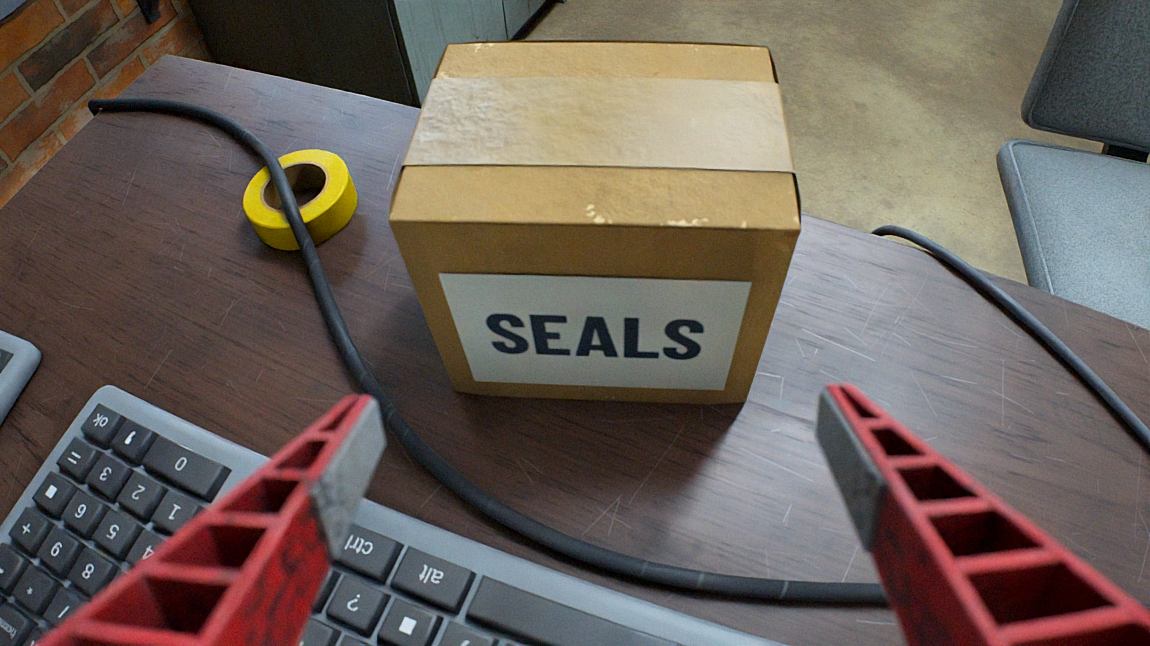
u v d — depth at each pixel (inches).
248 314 12.97
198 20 55.00
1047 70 28.88
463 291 9.32
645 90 9.54
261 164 15.50
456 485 10.57
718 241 8.21
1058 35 27.50
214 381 12.11
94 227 14.64
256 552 2.88
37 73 42.82
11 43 39.97
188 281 13.53
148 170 15.68
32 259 14.17
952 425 11.15
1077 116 30.04
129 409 11.19
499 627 8.92
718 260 8.51
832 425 4.04
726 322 9.55
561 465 11.04
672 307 9.34
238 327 12.80
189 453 10.43
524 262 8.81
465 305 9.59
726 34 67.80
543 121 9.21
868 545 3.45
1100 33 26.44
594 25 69.27
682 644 8.90
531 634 8.80
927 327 12.31
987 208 53.29
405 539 9.85
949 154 57.05
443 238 8.46
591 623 8.88
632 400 11.63
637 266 8.74
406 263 9.00
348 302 13.05
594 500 10.69
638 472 10.93
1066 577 2.56
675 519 10.46
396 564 9.62
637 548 10.23
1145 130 29.40
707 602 9.72
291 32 51.72
